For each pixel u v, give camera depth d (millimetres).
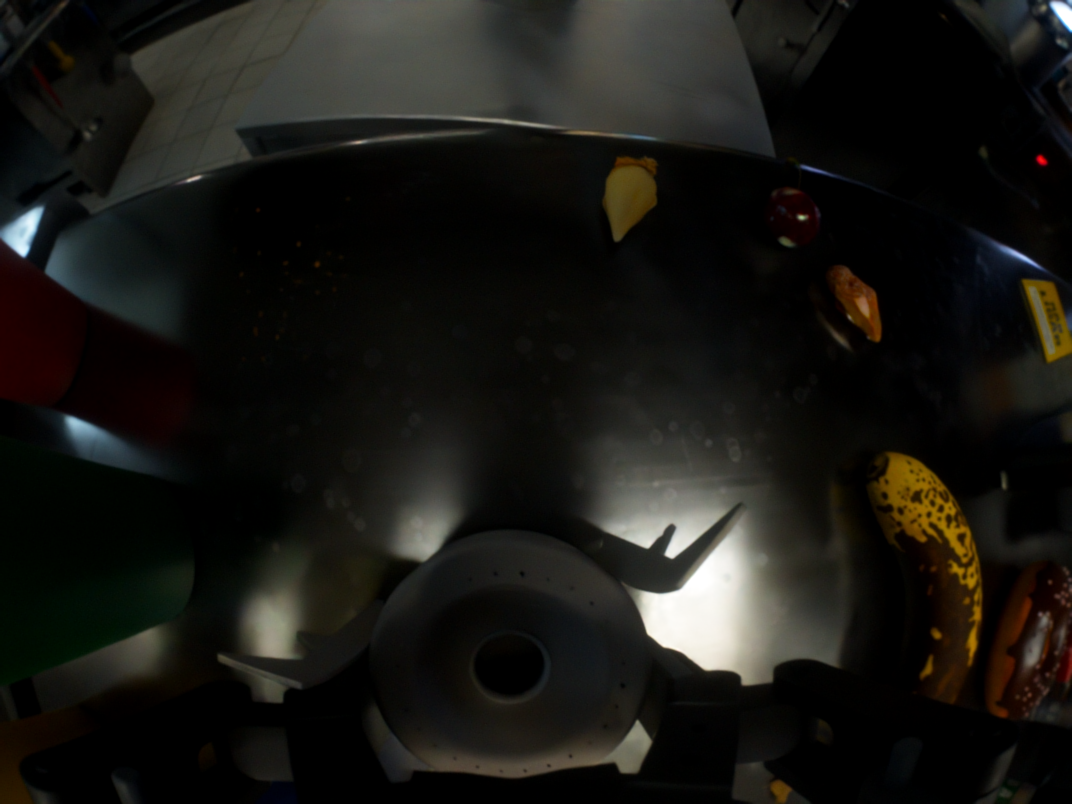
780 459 146
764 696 70
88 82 789
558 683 94
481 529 136
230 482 134
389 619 88
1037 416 162
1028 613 106
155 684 114
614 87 272
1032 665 90
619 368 149
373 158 162
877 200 178
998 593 137
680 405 148
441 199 159
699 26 305
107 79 892
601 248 158
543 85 269
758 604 135
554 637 96
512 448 142
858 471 147
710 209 165
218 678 119
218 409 139
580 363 149
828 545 140
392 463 139
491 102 262
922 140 760
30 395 112
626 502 140
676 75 281
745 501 142
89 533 75
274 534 132
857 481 146
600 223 160
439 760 81
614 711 86
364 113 257
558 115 262
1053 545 144
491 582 91
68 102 730
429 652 90
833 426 150
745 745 64
